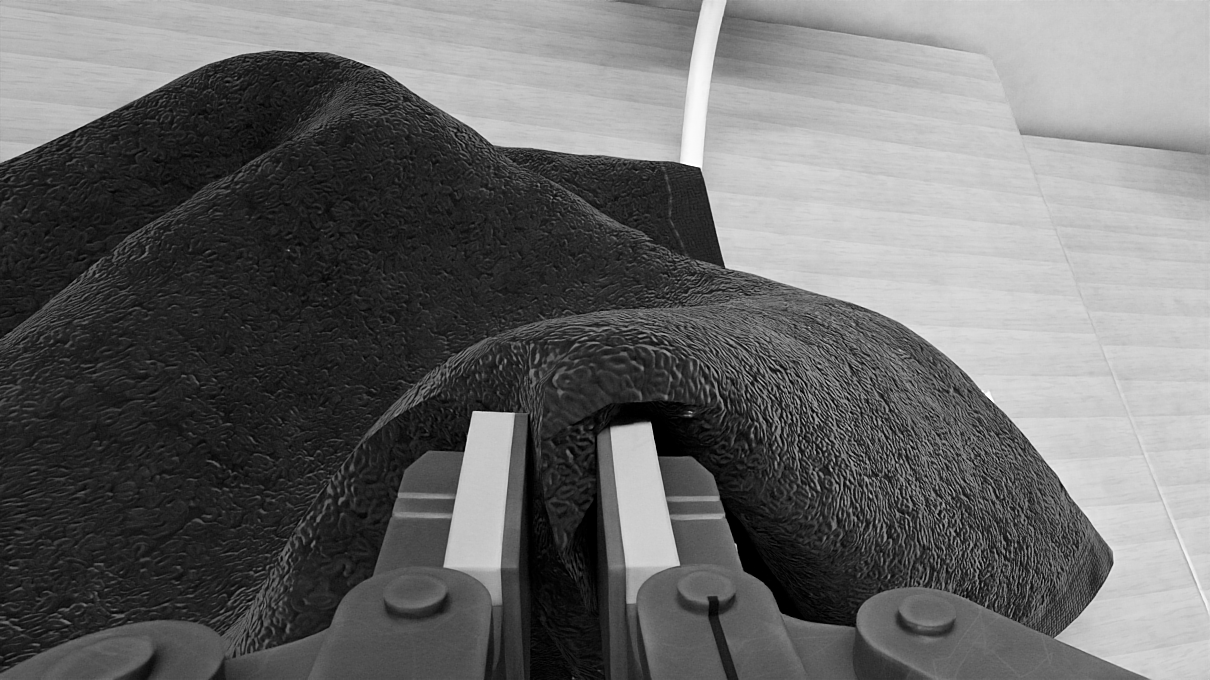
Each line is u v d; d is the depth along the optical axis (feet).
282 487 0.440
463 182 0.616
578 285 0.648
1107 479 0.873
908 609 0.263
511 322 0.605
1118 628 0.770
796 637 0.268
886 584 0.472
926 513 0.505
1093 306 1.205
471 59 0.809
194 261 0.469
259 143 0.574
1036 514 0.625
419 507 0.277
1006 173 1.088
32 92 0.566
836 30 1.144
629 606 0.261
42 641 0.329
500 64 0.824
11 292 0.456
